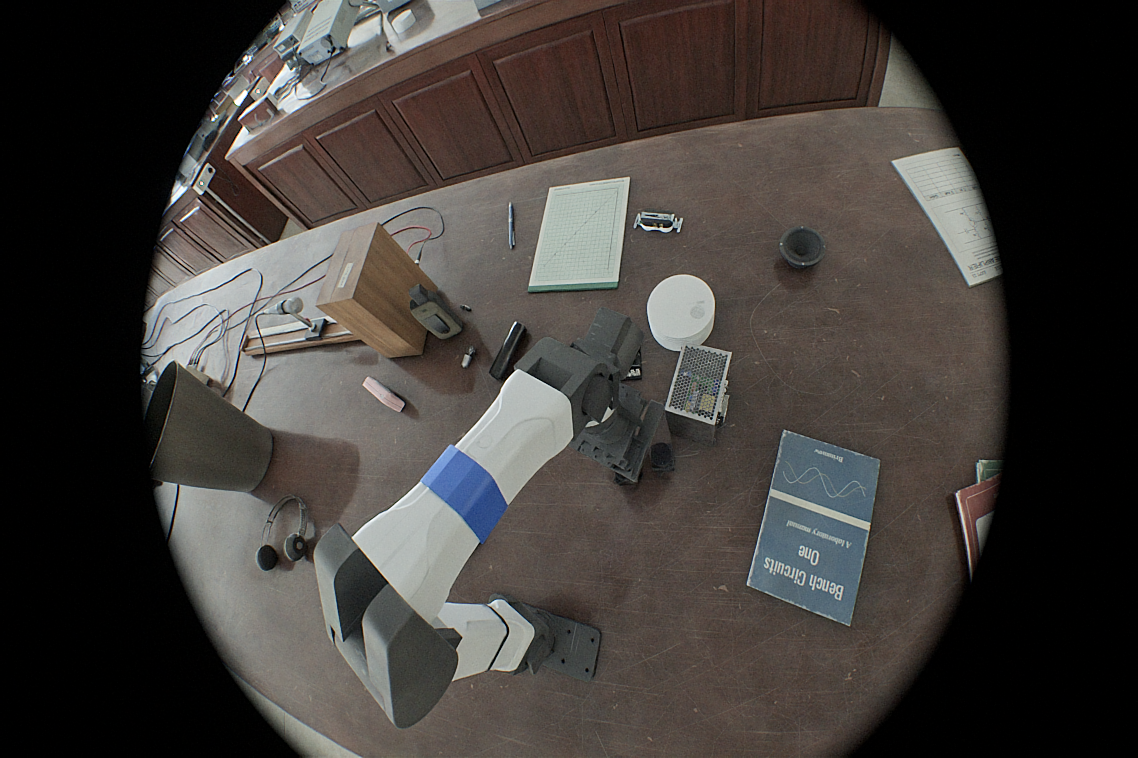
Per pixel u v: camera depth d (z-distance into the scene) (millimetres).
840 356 614
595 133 2041
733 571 551
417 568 235
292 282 1199
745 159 822
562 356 357
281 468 907
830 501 532
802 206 737
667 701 513
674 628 547
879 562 493
